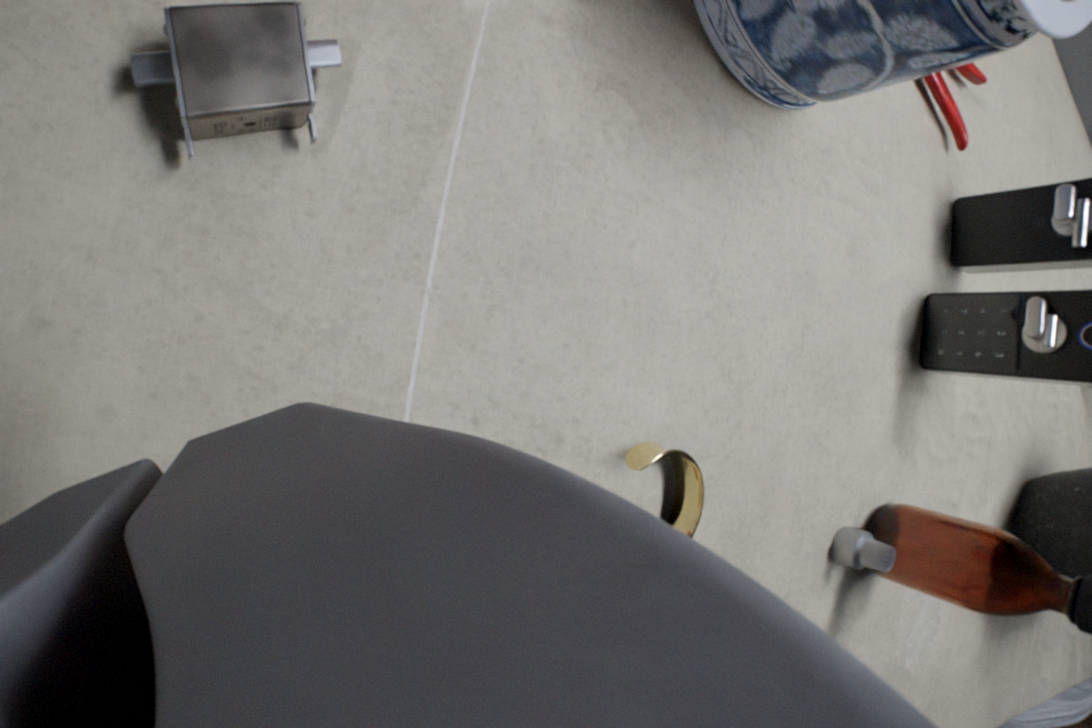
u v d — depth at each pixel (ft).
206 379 0.719
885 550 1.278
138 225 0.666
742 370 1.182
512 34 0.899
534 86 0.924
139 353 0.676
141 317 0.675
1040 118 1.990
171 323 0.694
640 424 1.062
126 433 0.672
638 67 1.022
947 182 1.612
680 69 1.070
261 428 0.186
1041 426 2.121
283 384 0.769
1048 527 1.857
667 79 1.056
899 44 0.854
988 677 2.035
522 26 0.906
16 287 0.603
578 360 0.991
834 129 1.312
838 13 0.860
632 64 1.015
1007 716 2.168
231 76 0.625
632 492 1.063
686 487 1.076
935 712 1.818
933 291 1.579
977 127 1.716
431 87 0.842
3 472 0.606
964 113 1.666
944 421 1.657
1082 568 1.732
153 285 0.680
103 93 0.633
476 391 0.906
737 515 1.203
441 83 0.849
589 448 1.012
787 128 1.226
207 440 0.190
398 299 0.840
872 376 1.427
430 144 0.848
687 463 1.043
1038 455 2.123
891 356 1.471
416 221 0.846
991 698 2.068
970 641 1.915
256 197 0.736
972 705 1.979
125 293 0.664
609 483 1.036
